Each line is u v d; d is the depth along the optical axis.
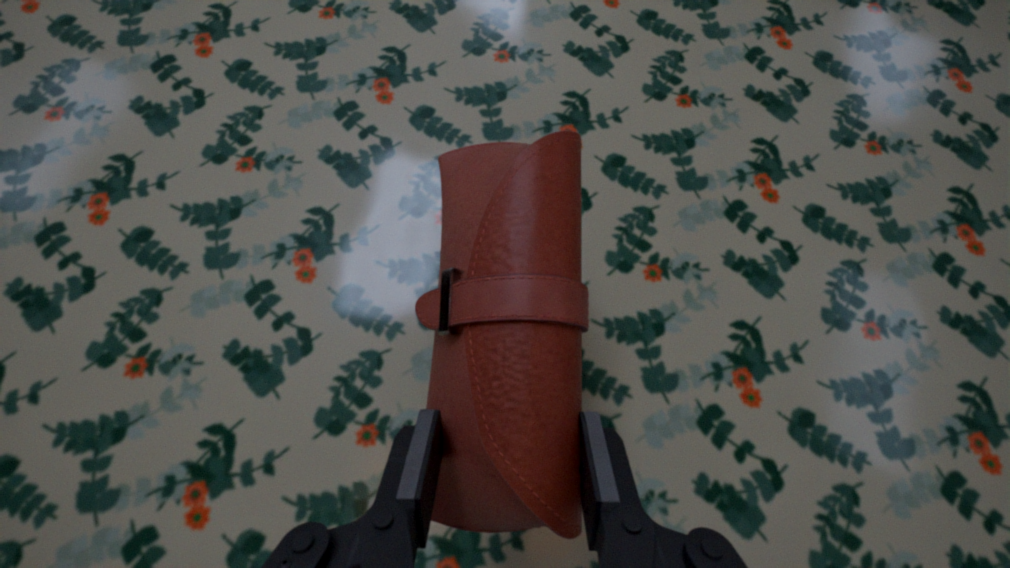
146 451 0.274
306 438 0.280
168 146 0.341
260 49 0.373
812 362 0.307
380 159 0.344
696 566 0.104
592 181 0.345
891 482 0.285
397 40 0.381
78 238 0.315
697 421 0.292
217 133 0.346
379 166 0.342
